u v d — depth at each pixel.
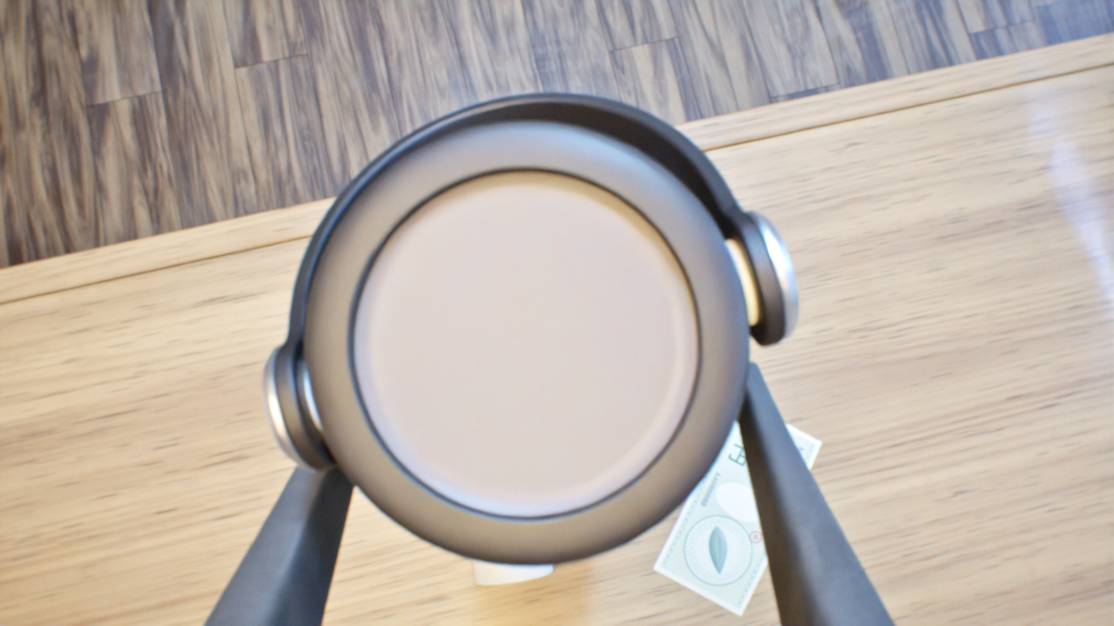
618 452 0.088
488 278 0.088
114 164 1.599
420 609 0.612
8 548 0.612
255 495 0.623
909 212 0.675
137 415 0.631
